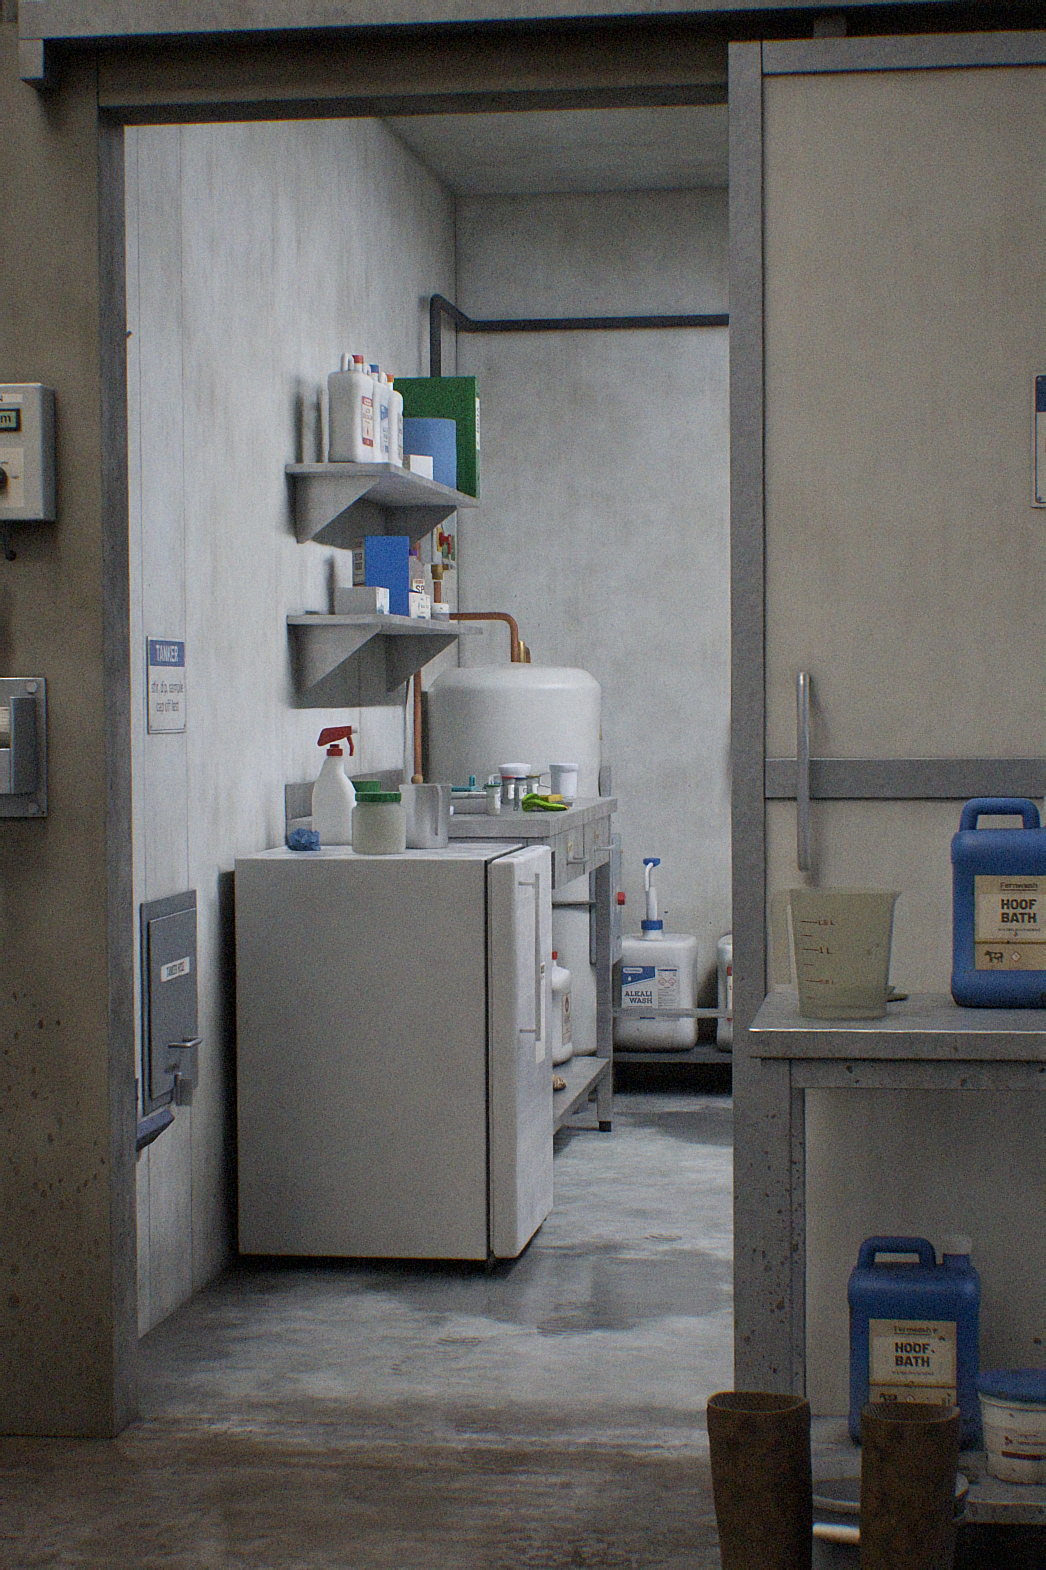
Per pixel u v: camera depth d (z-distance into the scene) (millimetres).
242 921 5760
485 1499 4138
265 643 6162
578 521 8603
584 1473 4273
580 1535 3958
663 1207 6477
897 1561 3093
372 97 4358
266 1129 5767
